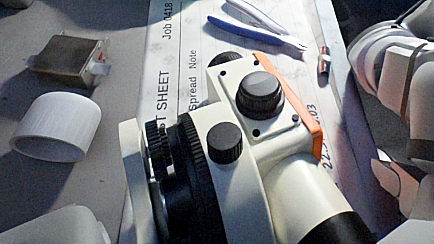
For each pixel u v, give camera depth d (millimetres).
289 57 398
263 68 289
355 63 314
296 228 195
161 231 204
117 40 390
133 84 353
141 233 189
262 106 234
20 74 349
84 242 69
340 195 213
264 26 423
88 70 336
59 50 340
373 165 263
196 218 206
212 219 183
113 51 379
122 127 211
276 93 238
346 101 366
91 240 71
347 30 1635
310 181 213
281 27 412
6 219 266
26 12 406
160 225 204
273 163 223
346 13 1395
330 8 466
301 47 398
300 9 458
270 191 217
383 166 244
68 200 277
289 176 217
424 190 173
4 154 297
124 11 422
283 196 210
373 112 1339
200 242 197
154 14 424
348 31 1631
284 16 445
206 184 189
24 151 282
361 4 1779
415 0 1848
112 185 287
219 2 451
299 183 212
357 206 296
